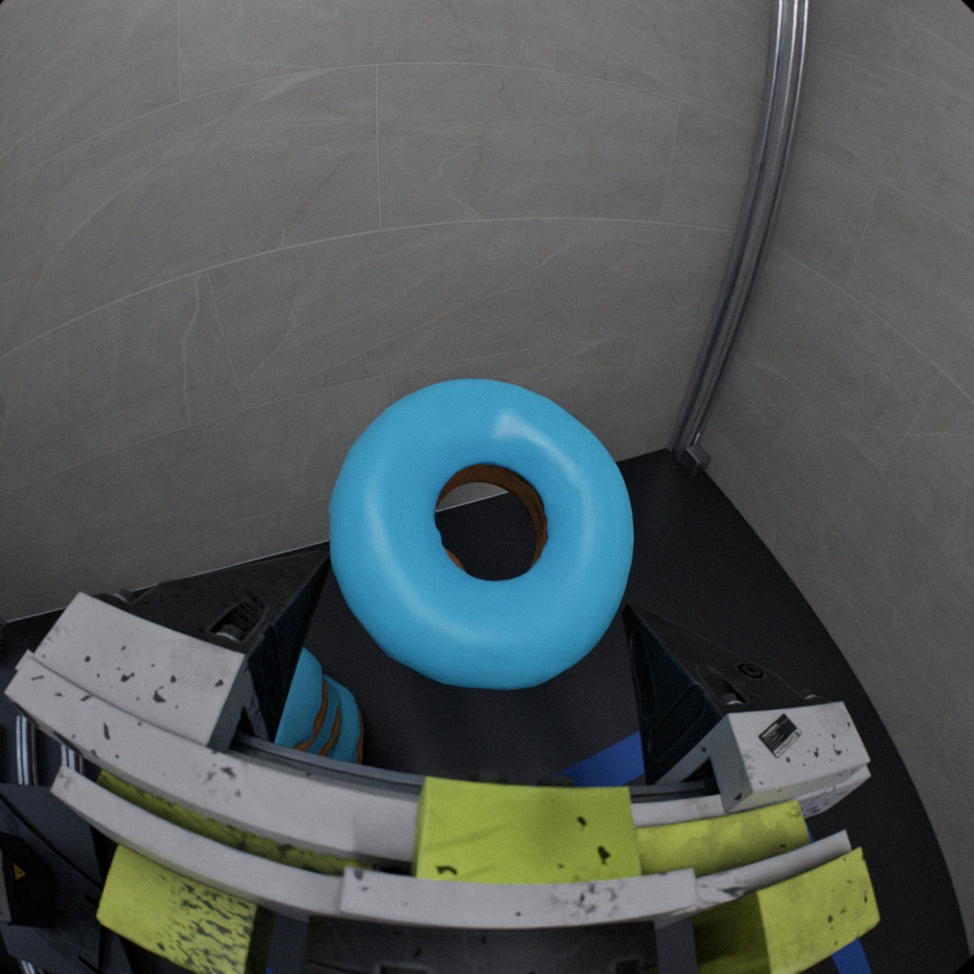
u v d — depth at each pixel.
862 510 0.354
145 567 0.404
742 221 0.370
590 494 0.137
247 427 0.353
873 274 0.273
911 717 0.286
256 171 0.219
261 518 0.428
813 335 0.366
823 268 0.325
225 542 0.430
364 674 0.388
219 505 0.395
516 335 0.394
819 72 0.208
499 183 0.288
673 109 0.270
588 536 0.132
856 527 0.364
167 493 0.359
